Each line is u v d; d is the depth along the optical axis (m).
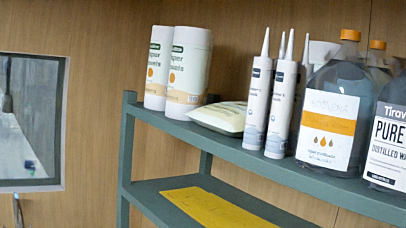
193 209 1.107
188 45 1.026
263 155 0.760
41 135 4.499
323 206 1.073
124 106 1.216
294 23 1.223
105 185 1.791
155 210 1.069
